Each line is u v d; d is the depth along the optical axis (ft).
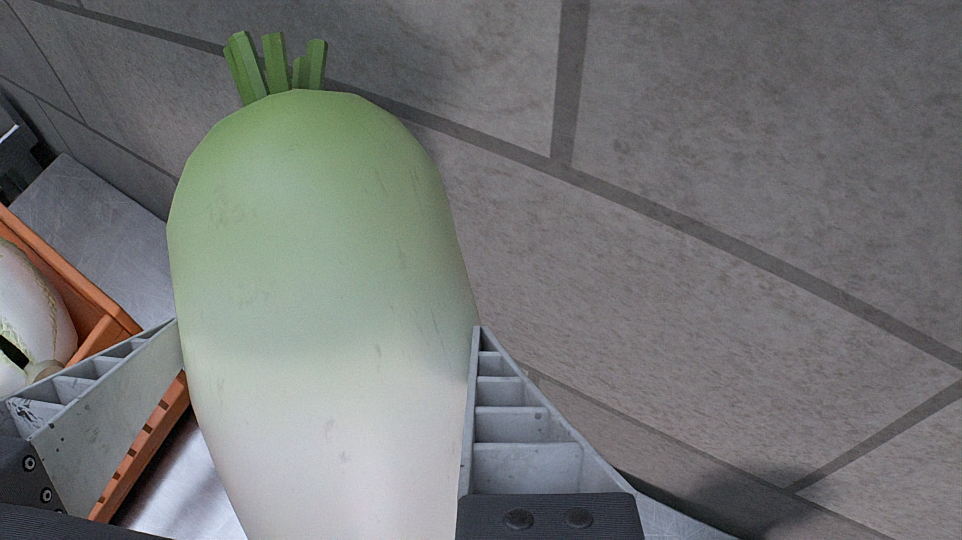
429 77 0.750
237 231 0.437
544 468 0.337
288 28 0.819
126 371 0.425
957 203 0.443
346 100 0.502
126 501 1.444
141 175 1.925
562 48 0.601
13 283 1.364
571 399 1.319
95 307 1.659
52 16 1.292
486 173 0.848
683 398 1.038
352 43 0.774
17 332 1.281
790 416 0.886
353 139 0.466
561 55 0.610
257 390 0.441
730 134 0.564
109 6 1.064
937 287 0.524
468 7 0.622
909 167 0.453
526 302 1.081
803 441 0.920
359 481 0.455
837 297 0.637
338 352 0.442
